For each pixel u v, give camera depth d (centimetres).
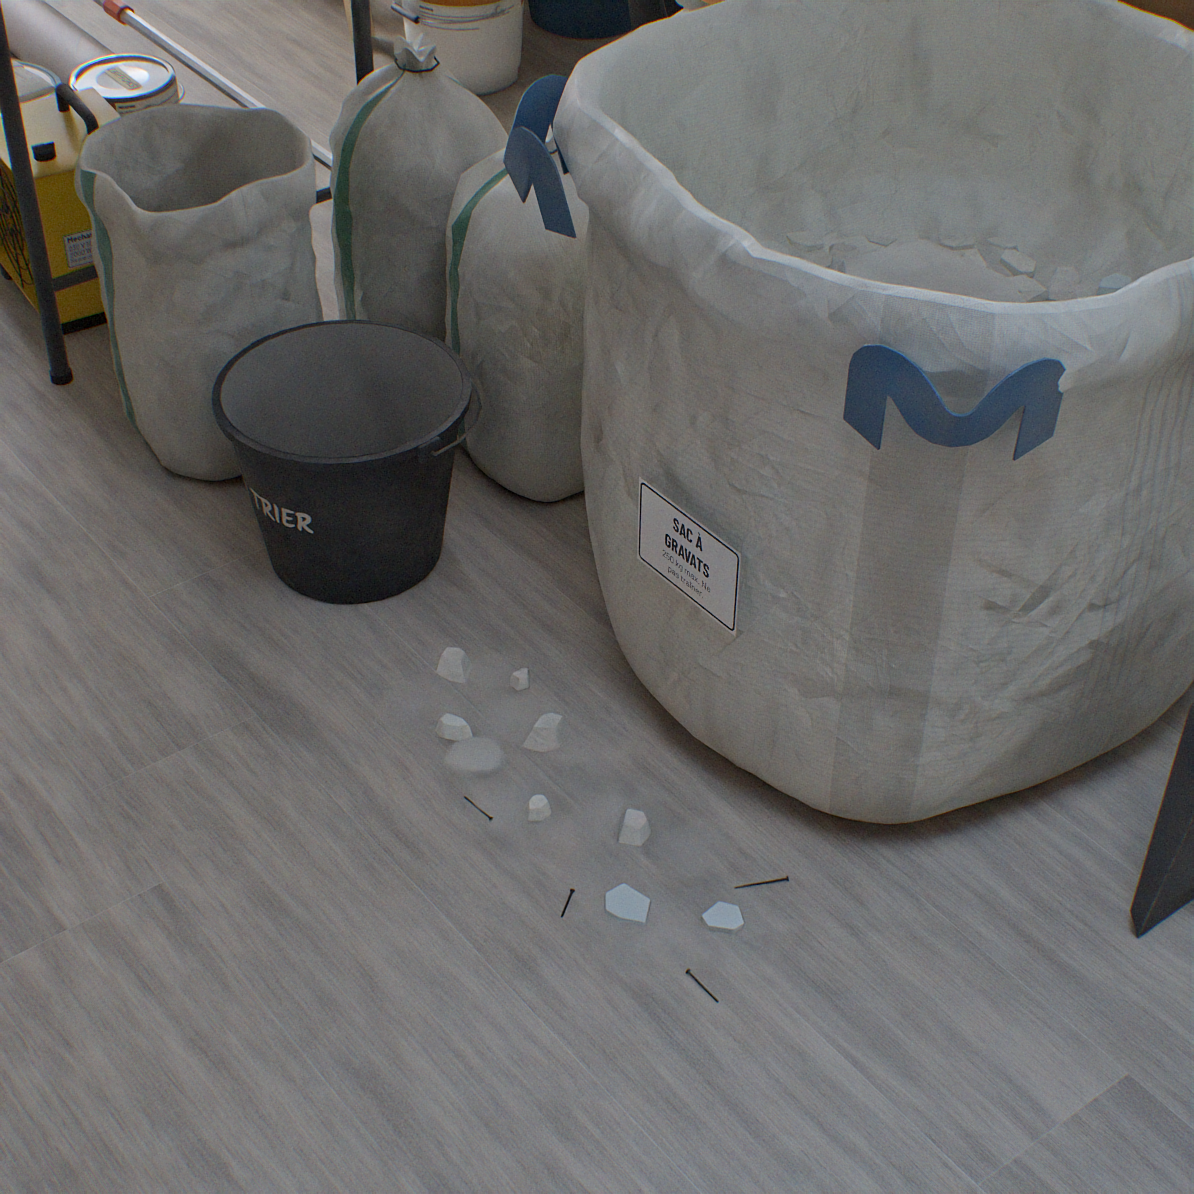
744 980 190.4
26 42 332.6
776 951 193.2
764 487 183.7
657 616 204.2
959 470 171.4
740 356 178.6
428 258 248.4
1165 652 200.0
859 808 198.9
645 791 209.7
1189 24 253.8
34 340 275.7
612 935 194.5
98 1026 185.5
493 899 197.9
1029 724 194.2
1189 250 208.9
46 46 328.4
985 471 171.4
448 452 225.4
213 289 230.9
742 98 211.2
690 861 202.1
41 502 247.3
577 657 225.9
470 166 244.2
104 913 196.1
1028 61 215.6
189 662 224.7
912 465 171.9
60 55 325.4
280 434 238.6
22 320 279.6
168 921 195.4
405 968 191.1
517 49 335.1
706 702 202.7
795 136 218.4
